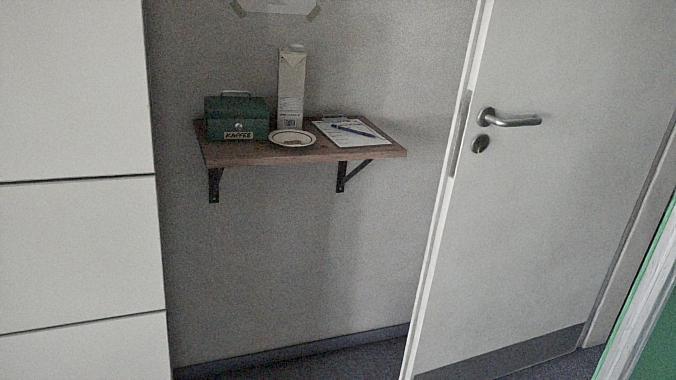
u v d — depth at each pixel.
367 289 1.768
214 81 1.244
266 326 1.676
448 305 1.451
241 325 1.635
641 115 1.439
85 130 0.758
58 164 0.766
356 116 1.420
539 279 1.598
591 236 1.615
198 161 1.324
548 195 1.420
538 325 1.726
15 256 0.807
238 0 1.177
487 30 1.069
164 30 1.150
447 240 1.320
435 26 1.394
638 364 0.801
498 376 1.767
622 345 0.727
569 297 1.731
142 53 0.737
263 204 1.456
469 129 1.175
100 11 0.694
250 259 1.528
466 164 1.223
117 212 0.835
